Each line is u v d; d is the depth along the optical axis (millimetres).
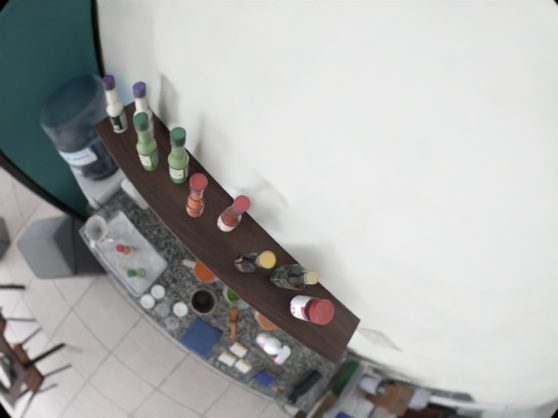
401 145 173
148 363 1127
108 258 658
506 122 85
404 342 493
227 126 319
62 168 621
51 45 186
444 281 241
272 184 355
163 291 730
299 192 325
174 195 430
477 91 91
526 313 131
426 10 74
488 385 337
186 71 277
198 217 442
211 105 304
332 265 423
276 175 331
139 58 323
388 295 366
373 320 504
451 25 70
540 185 79
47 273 568
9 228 684
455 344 322
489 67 71
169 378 1153
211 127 348
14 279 606
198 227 436
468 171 138
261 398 1409
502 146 99
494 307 186
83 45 313
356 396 860
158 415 923
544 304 95
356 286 423
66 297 945
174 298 750
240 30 177
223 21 175
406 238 245
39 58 175
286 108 228
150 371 1103
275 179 340
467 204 156
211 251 433
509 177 106
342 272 417
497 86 75
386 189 219
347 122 195
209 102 302
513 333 165
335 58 152
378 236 278
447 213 180
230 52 208
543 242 90
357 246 325
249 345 820
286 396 783
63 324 834
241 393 1360
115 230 709
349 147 214
